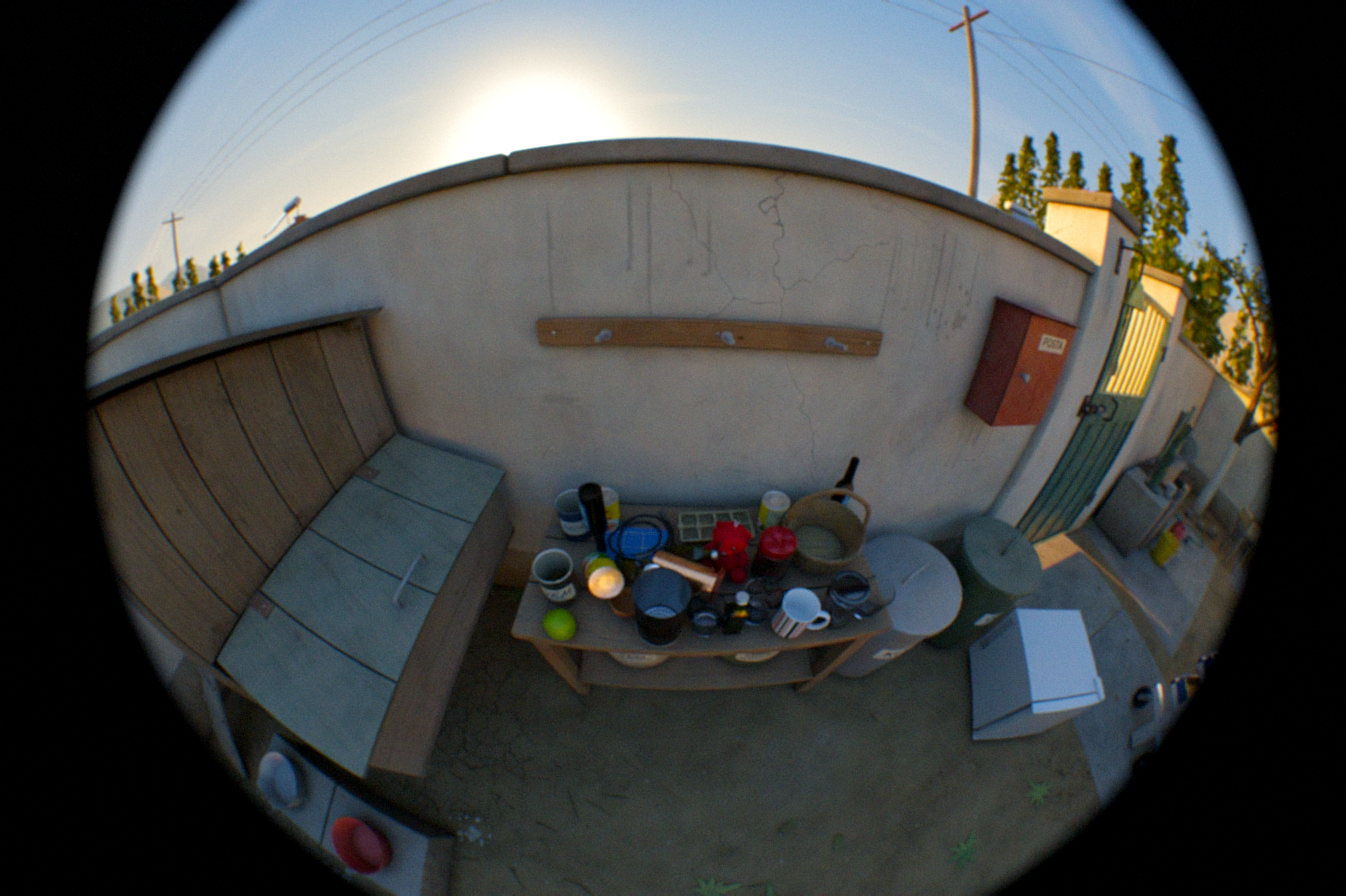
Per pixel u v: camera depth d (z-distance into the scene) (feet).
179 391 0.507
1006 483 3.314
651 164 1.863
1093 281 1.857
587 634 1.977
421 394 2.668
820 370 2.556
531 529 3.509
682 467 3.017
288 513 1.324
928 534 3.701
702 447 2.909
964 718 2.077
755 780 2.044
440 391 2.652
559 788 1.850
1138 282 1.367
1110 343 2.115
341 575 1.362
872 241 2.060
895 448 2.945
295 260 1.905
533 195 1.930
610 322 2.310
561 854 1.117
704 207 2.002
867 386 2.621
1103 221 1.509
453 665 1.697
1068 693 1.141
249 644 0.561
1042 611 2.205
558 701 2.829
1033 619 2.171
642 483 3.114
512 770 1.921
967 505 3.469
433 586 1.660
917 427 2.829
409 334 2.381
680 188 1.942
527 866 0.881
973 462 3.091
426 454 2.599
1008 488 3.262
